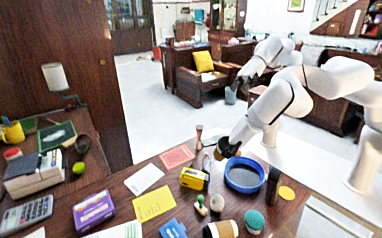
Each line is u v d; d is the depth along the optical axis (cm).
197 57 340.7
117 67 554.9
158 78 459.7
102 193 74.3
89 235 63.5
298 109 53.6
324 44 362.7
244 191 76.2
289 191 76.9
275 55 90.7
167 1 723.3
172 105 330.1
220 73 345.4
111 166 187.4
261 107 54.6
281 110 52.5
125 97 364.2
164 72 363.3
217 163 91.9
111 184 82.1
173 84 364.3
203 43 373.9
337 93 58.3
